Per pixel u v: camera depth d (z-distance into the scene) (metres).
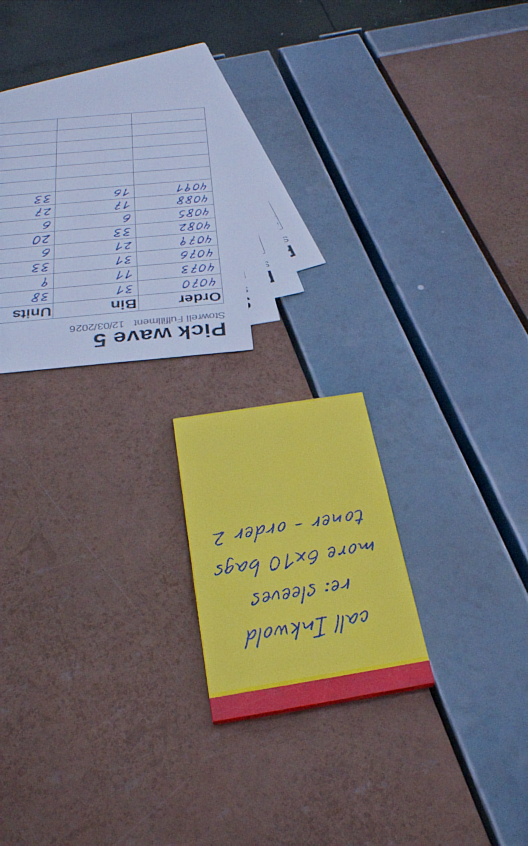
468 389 0.649
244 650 0.543
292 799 0.509
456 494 0.608
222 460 0.606
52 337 0.659
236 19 2.258
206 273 0.692
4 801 0.503
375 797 0.510
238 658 0.540
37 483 0.602
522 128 0.784
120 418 0.629
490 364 0.660
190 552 0.574
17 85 2.119
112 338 0.660
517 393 0.649
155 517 0.592
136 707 0.532
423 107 0.793
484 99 0.801
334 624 0.552
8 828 0.496
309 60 0.823
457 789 0.513
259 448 0.611
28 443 0.617
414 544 0.589
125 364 0.651
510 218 0.731
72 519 0.590
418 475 0.614
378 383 0.650
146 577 0.572
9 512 0.591
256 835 0.499
